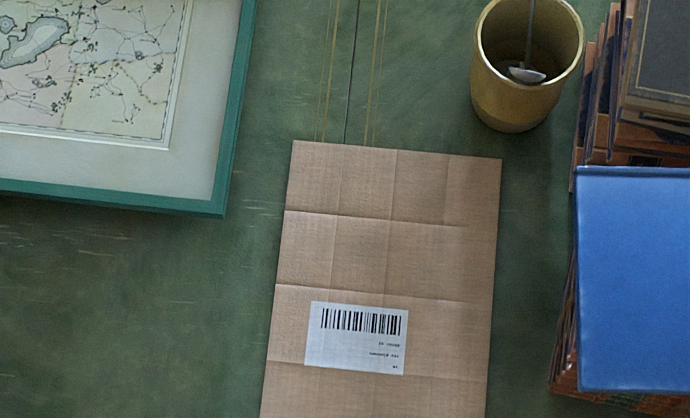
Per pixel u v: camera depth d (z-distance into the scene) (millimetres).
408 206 931
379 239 924
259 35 981
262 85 968
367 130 954
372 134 954
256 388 897
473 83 917
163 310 916
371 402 888
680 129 801
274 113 961
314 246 923
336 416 885
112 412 894
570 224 928
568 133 950
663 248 700
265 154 951
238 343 907
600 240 703
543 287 914
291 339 903
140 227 935
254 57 975
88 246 932
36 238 935
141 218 937
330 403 888
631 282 695
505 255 922
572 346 745
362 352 899
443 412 884
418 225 926
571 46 873
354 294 912
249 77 970
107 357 906
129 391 898
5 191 902
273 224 934
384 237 924
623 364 681
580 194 711
